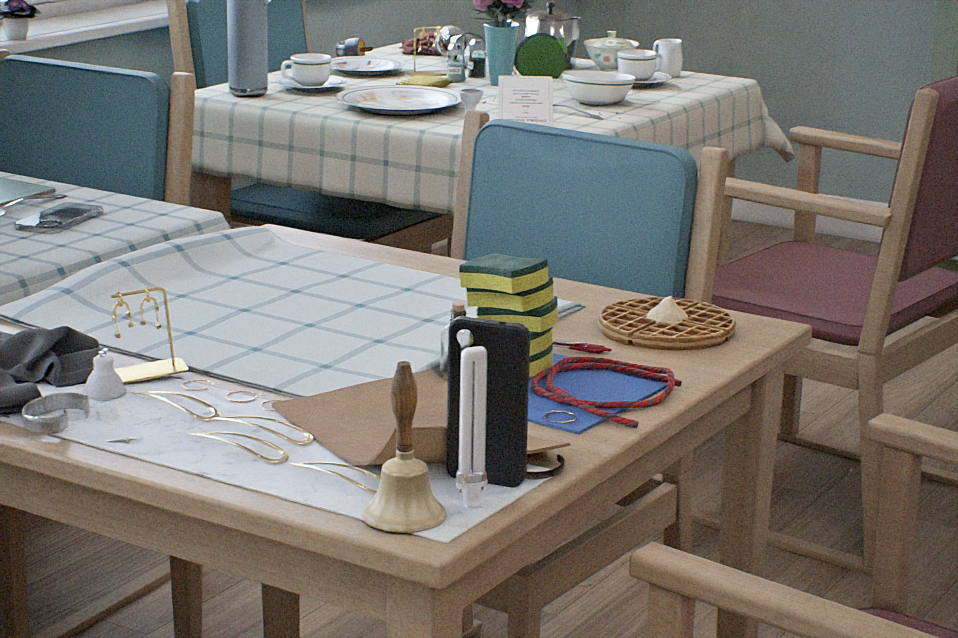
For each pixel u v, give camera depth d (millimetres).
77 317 2452
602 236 2834
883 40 5632
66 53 4192
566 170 2862
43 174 3375
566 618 3326
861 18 5651
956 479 3933
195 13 4209
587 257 2851
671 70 4188
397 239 4226
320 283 2618
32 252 2751
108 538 3611
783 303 3566
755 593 1854
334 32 5031
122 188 3300
